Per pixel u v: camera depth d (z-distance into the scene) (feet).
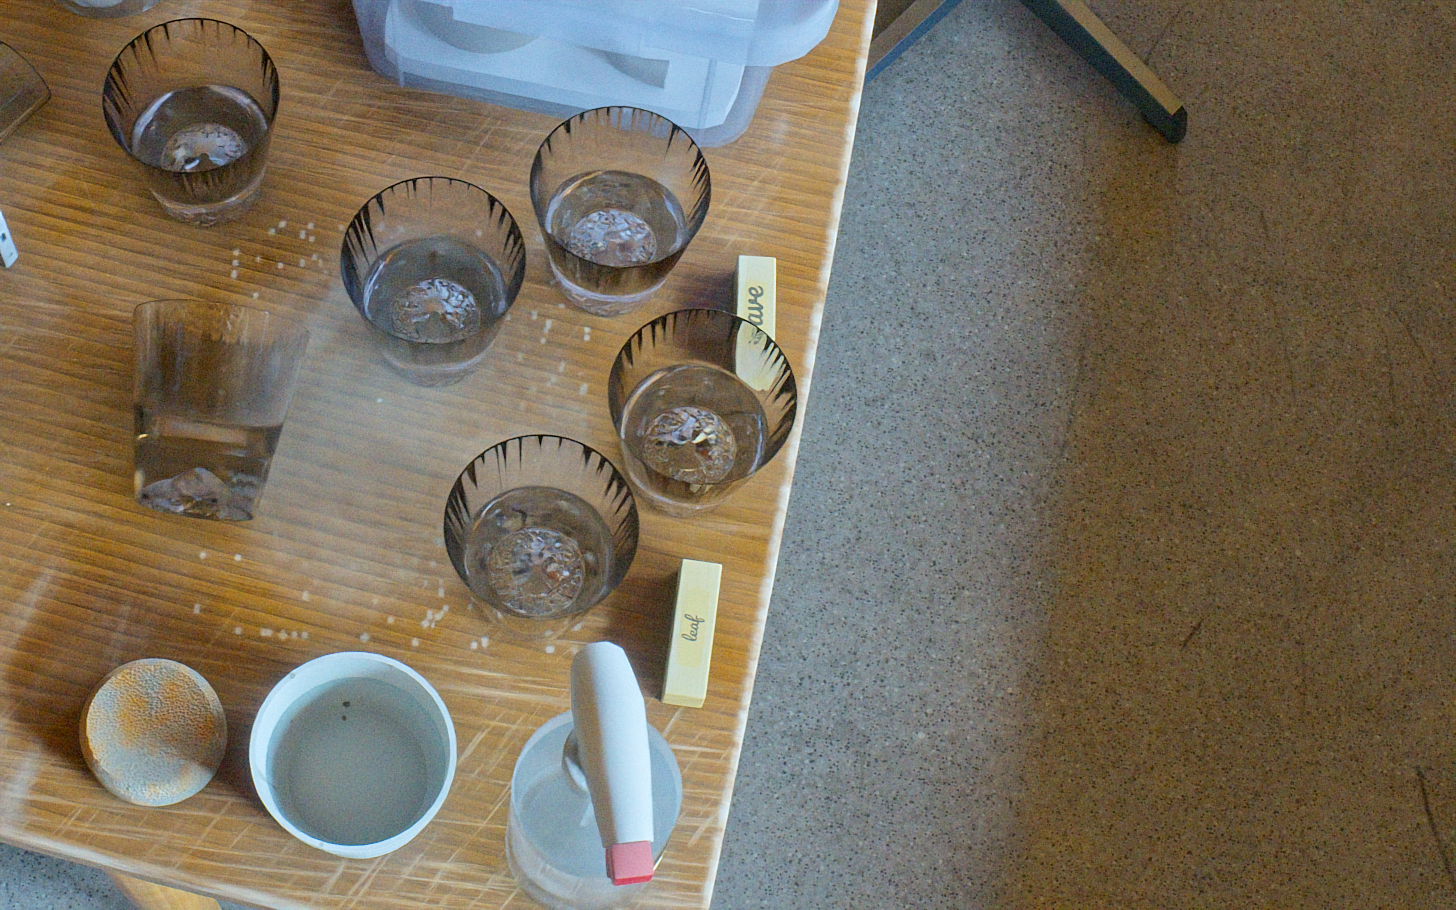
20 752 3.536
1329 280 6.670
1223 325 6.594
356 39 4.223
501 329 3.930
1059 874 5.770
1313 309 6.621
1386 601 6.152
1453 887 5.727
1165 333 6.581
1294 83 7.020
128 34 4.222
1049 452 6.390
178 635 3.642
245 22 4.239
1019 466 6.368
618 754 2.754
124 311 3.937
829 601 6.164
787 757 5.939
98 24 4.232
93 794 3.504
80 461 3.794
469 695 3.599
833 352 6.547
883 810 5.864
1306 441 6.405
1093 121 6.944
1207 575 6.199
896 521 6.284
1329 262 6.701
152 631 3.645
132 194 4.053
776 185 4.078
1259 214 6.783
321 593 3.683
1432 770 5.897
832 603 6.161
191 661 3.620
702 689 3.542
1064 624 6.128
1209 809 5.855
